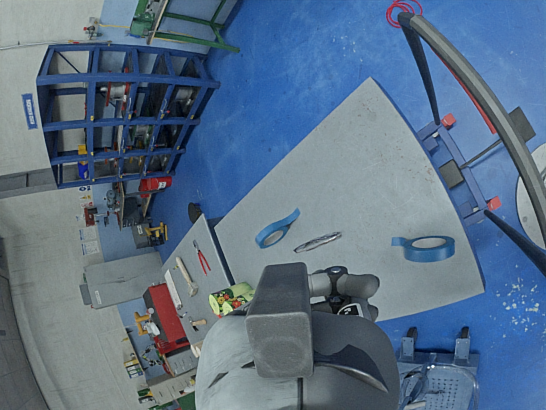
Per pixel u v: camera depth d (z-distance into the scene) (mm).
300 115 1596
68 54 1546
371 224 497
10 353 2020
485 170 785
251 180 2117
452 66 186
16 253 3382
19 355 2318
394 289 464
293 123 1656
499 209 747
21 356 2378
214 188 2648
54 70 1588
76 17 1264
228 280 1043
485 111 172
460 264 348
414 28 205
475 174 828
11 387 1487
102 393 3187
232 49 1946
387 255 473
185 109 2533
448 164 767
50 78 1236
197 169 2925
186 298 1570
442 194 369
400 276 452
